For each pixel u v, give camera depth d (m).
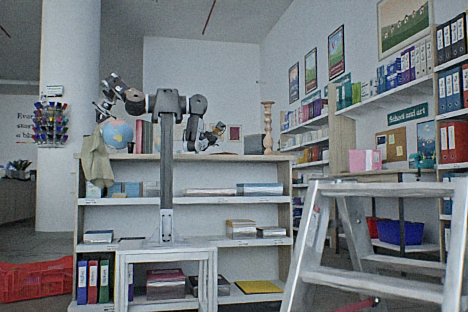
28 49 10.450
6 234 7.015
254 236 2.595
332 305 2.673
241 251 2.857
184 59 9.736
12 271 2.790
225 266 2.825
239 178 2.893
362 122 5.274
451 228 0.868
